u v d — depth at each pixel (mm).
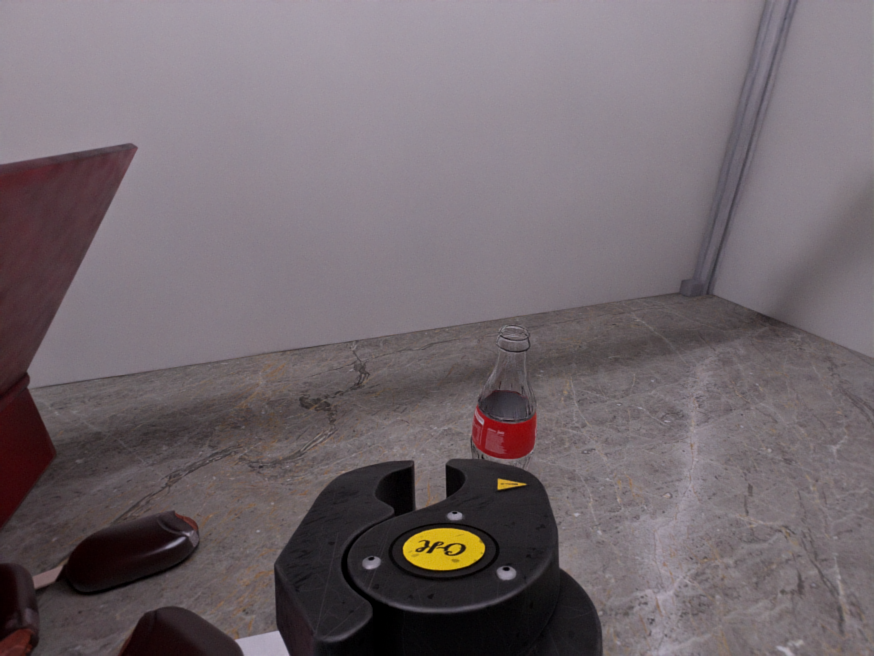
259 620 308
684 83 708
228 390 562
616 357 651
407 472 169
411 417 517
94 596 322
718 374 612
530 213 706
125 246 533
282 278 613
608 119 687
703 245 860
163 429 492
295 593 84
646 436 491
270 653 289
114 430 489
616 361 641
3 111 449
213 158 528
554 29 604
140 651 267
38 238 272
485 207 675
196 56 485
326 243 614
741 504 406
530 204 700
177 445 469
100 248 525
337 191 592
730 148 784
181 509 393
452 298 719
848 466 452
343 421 509
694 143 762
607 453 466
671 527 383
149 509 393
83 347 561
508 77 609
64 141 475
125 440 475
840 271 682
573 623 93
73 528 374
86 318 550
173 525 348
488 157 645
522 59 606
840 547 366
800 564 352
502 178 666
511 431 335
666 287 878
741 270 827
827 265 697
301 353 651
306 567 93
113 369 584
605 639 300
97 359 573
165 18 463
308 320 650
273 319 632
